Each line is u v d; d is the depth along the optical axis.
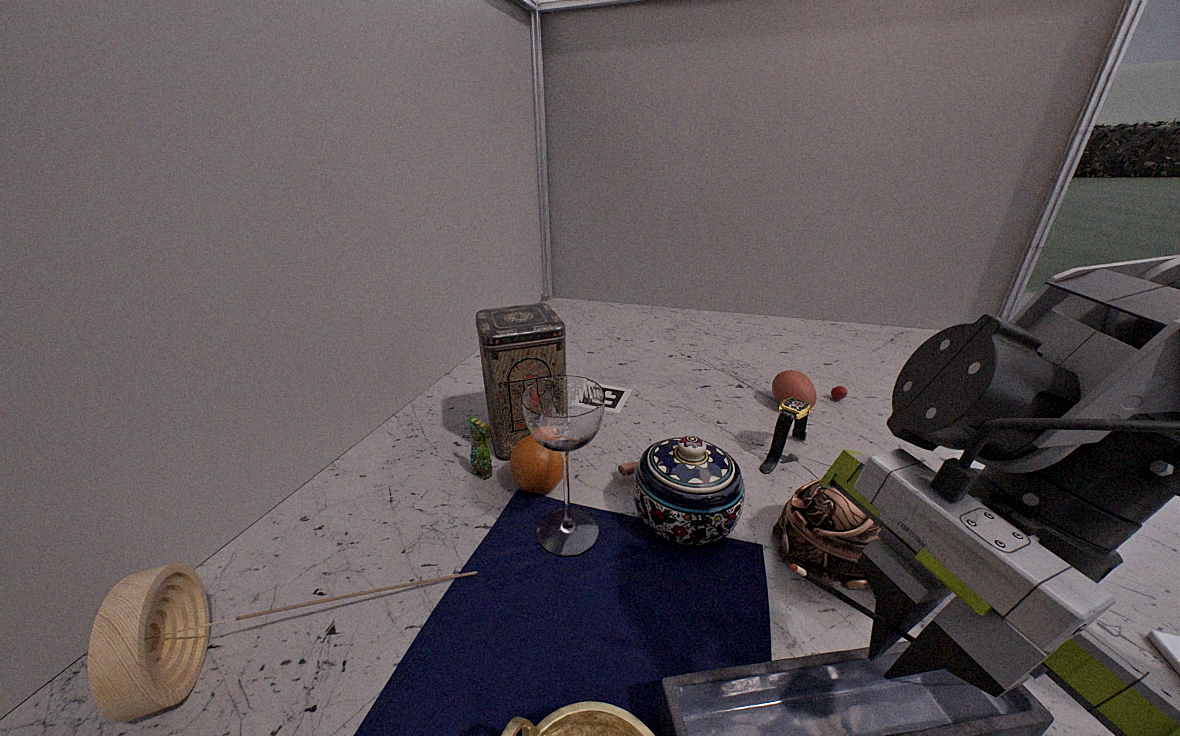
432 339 0.790
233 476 0.480
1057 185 0.833
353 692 0.347
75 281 0.345
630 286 1.195
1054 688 0.342
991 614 0.232
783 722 0.317
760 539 0.477
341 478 0.577
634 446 0.630
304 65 0.502
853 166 0.934
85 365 0.356
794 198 0.992
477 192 0.874
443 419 0.702
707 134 0.994
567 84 1.041
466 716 0.330
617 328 1.049
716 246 1.085
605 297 1.230
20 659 0.340
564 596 0.418
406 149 0.672
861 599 0.412
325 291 0.564
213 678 0.358
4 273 0.310
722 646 0.374
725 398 0.747
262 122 0.465
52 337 0.336
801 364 0.860
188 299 0.419
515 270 1.075
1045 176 0.847
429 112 0.712
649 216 1.105
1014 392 0.195
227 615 0.407
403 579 0.439
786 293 1.079
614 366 0.864
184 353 0.422
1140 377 0.175
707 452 0.474
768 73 0.915
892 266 0.986
